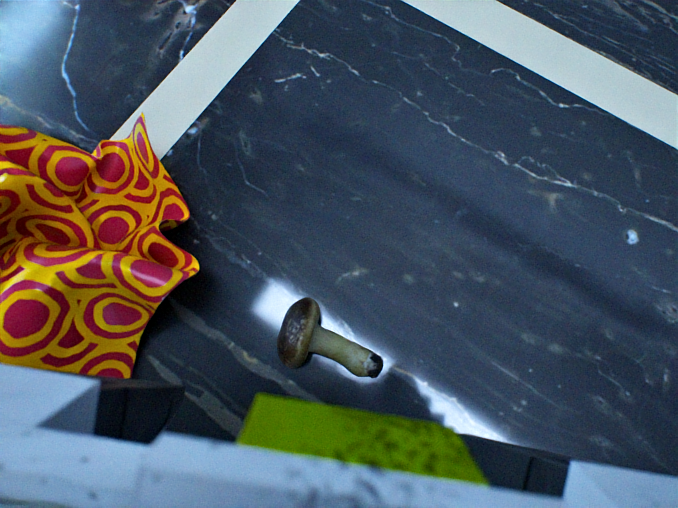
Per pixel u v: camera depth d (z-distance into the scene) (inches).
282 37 12.09
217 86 11.72
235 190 11.03
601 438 9.60
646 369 9.94
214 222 10.83
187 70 11.84
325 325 10.22
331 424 2.26
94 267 8.17
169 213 10.28
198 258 10.61
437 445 2.24
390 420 2.43
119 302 8.91
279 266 10.56
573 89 11.64
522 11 12.24
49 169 9.52
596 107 11.52
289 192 11.00
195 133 11.41
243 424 9.71
